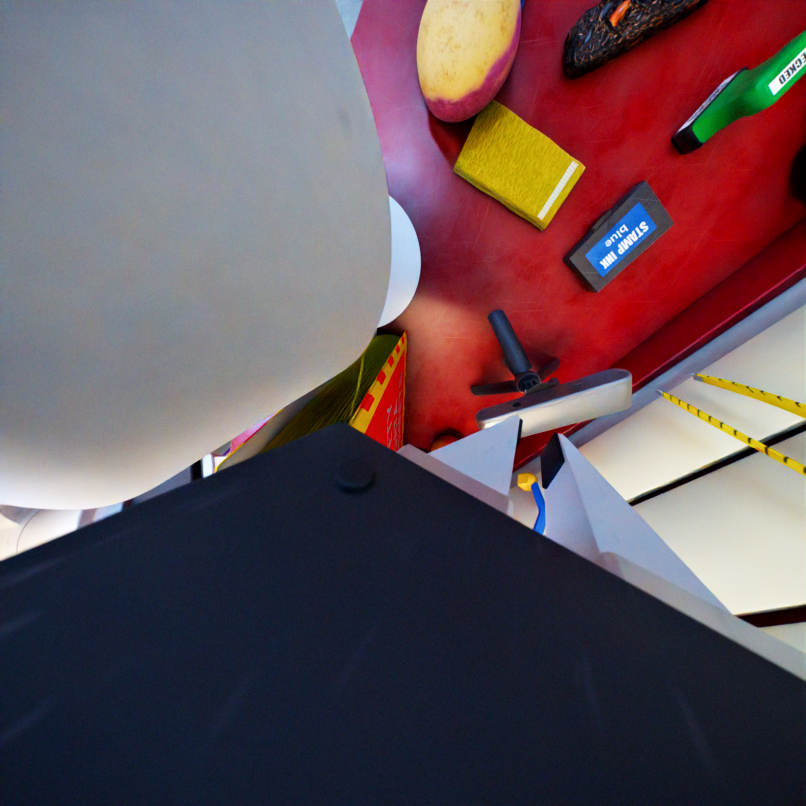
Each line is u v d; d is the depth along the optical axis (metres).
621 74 0.186
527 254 0.277
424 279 0.311
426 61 0.166
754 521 0.146
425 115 0.222
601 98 0.196
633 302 0.285
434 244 0.287
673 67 0.179
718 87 0.176
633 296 0.281
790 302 0.201
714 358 0.234
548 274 0.285
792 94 0.174
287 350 0.065
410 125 0.228
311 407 0.157
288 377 0.074
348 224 0.061
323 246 0.058
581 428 0.336
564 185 0.224
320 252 0.058
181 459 0.058
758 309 0.221
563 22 0.176
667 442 0.217
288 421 0.148
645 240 0.236
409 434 0.468
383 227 0.073
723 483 0.169
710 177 0.211
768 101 0.143
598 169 0.224
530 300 0.305
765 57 0.166
